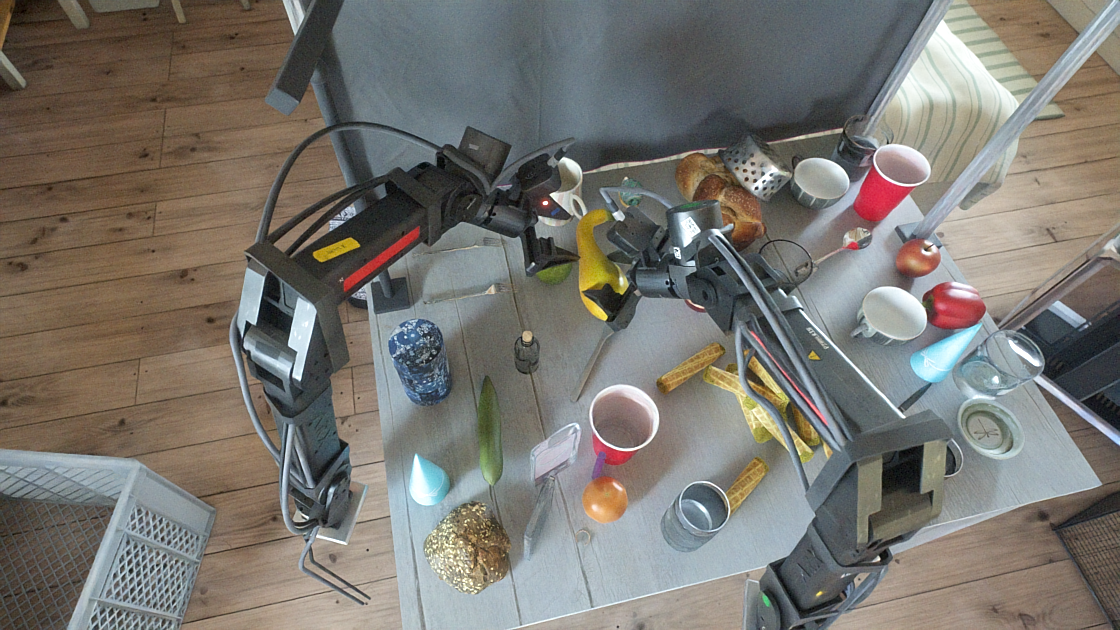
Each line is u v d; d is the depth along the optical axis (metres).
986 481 0.980
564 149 0.807
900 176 1.198
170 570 1.640
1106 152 2.423
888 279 1.161
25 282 2.058
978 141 1.810
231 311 2.018
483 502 0.942
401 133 0.752
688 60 1.099
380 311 1.099
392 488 0.959
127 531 1.346
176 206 2.221
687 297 0.794
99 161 2.316
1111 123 2.499
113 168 2.301
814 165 1.243
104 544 1.289
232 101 2.480
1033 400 1.048
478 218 0.849
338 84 0.983
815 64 1.170
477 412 1.021
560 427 1.011
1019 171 2.368
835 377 0.585
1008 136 0.972
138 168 2.303
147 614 1.460
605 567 0.909
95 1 2.682
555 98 1.106
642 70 1.100
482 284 1.141
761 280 0.680
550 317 1.110
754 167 1.150
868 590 0.676
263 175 2.298
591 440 1.001
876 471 0.529
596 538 0.928
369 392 1.890
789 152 1.312
